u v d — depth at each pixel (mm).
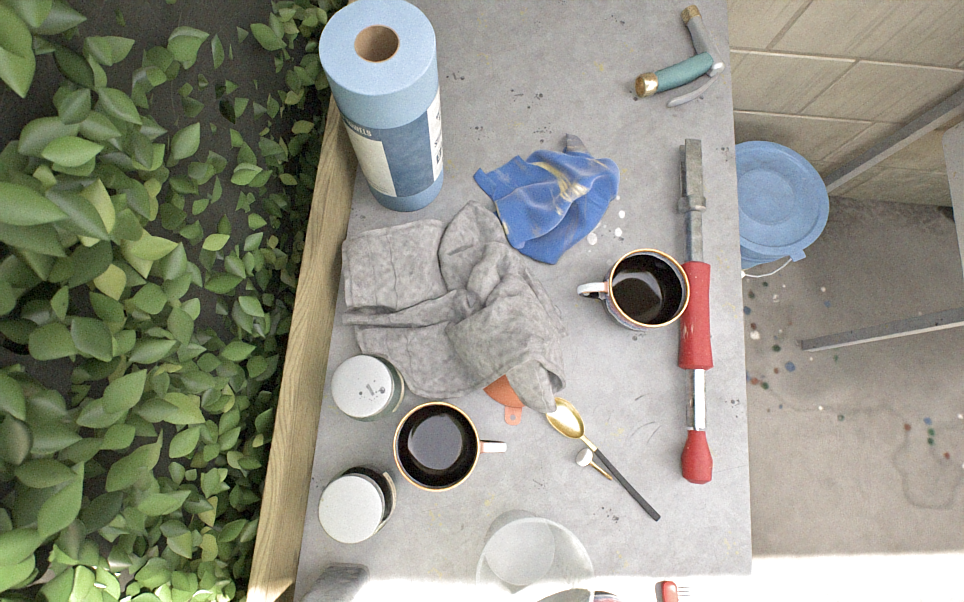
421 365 663
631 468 641
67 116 272
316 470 646
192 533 455
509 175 736
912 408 1433
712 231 716
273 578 528
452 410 633
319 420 661
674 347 677
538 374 559
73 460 319
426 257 642
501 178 736
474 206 701
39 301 285
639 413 657
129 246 335
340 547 623
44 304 286
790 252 1159
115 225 313
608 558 616
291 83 652
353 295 627
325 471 645
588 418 657
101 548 384
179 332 396
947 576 1325
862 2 890
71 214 274
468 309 642
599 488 636
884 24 931
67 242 288
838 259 1544
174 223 420
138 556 382
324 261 620
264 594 505
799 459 1405
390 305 634
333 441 654
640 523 625
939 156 1323
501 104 769
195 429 421
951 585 1319
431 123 548
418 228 652
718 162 742
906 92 1102
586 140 753
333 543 624
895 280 1525
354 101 475
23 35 244
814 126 1256
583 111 765
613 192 669
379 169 603
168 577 432
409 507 633
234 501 540
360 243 649
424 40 470
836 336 1344
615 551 617
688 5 809
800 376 1460
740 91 1157
